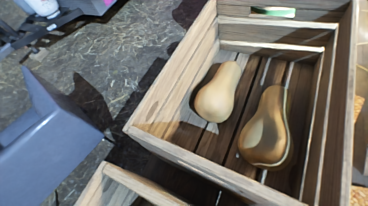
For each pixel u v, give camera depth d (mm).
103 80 2073
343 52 320
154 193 241
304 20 435
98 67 2231
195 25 430
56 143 1003
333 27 419
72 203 1366
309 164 317
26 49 2944
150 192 243
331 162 239
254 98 512
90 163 1520
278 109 396
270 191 212
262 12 573
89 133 1154
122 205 355
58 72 2372
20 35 2397
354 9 342
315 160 296
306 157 350
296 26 456
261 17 481
